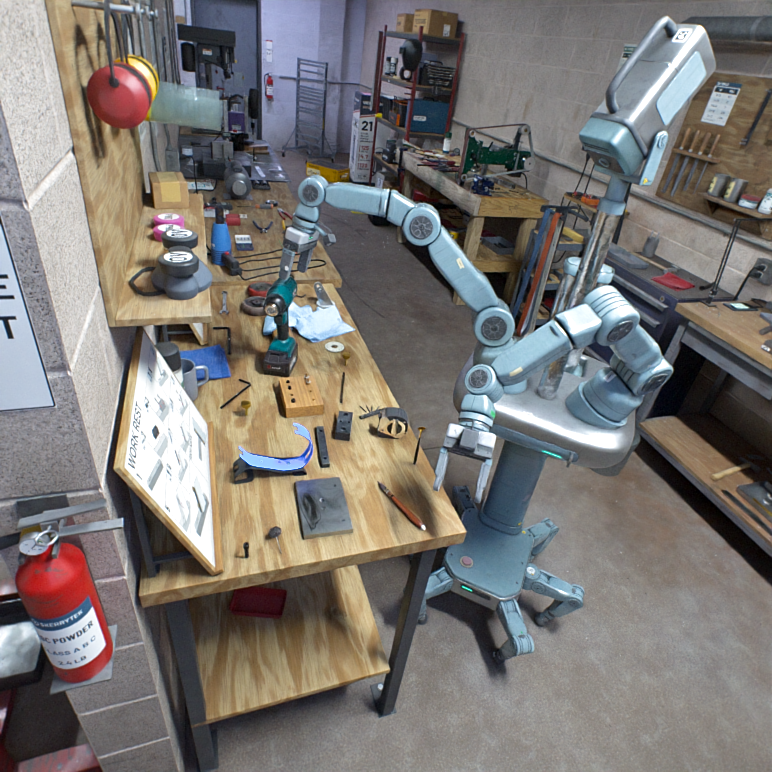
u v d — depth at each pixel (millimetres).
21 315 558
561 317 994
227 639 1427
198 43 5363
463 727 1585
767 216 2483
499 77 4739
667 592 2105
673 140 3051
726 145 2726
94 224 764
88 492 721
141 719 1086
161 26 3021
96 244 780
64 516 657
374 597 1924
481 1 4927
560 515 2398
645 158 1021
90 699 990
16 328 564
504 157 3987
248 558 975
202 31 5280
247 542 961
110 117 737
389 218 1244
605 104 1002
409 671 1709
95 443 709
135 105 737
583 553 2224
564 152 3977
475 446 967
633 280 2843
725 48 2709
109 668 825
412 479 1210
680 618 2009
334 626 1500
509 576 1762
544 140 4195
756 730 1688
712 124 2791
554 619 1939
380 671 1408
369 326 3740
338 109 8676
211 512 1037
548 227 3205
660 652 1878
